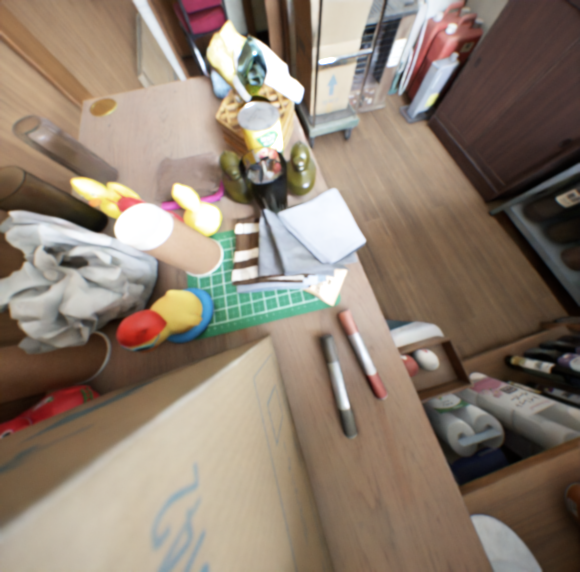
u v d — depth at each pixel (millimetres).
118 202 215
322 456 203
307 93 1151
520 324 949
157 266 280
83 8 543
